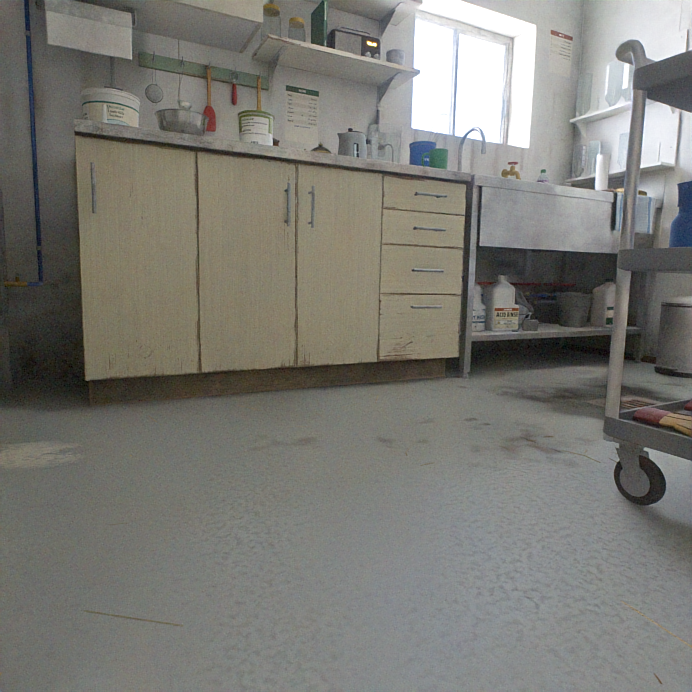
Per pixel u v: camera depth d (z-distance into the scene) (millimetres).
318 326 1963
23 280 2025
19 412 1618
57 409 1662
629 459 1030
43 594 708
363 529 909
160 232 1672
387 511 981
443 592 731
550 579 768
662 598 727
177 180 1677
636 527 937
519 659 604
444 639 635
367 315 2053
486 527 925
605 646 629
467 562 809
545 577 773
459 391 2049
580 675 581
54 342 2099
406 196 2068
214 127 2231
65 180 2048
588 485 1126
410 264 2115
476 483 1125
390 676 574
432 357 2222
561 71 3134
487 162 2970
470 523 939
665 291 2774
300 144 2461
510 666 593
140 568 775
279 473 1160
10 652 599
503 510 995
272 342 1889
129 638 626
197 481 1106
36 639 621
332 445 1360
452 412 1723
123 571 766
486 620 672
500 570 789
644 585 757
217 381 1896
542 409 1787
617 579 771
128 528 896
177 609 682
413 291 2137
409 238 2098
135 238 1641
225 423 1543
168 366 1734
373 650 614
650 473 998
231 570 775
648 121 2810
